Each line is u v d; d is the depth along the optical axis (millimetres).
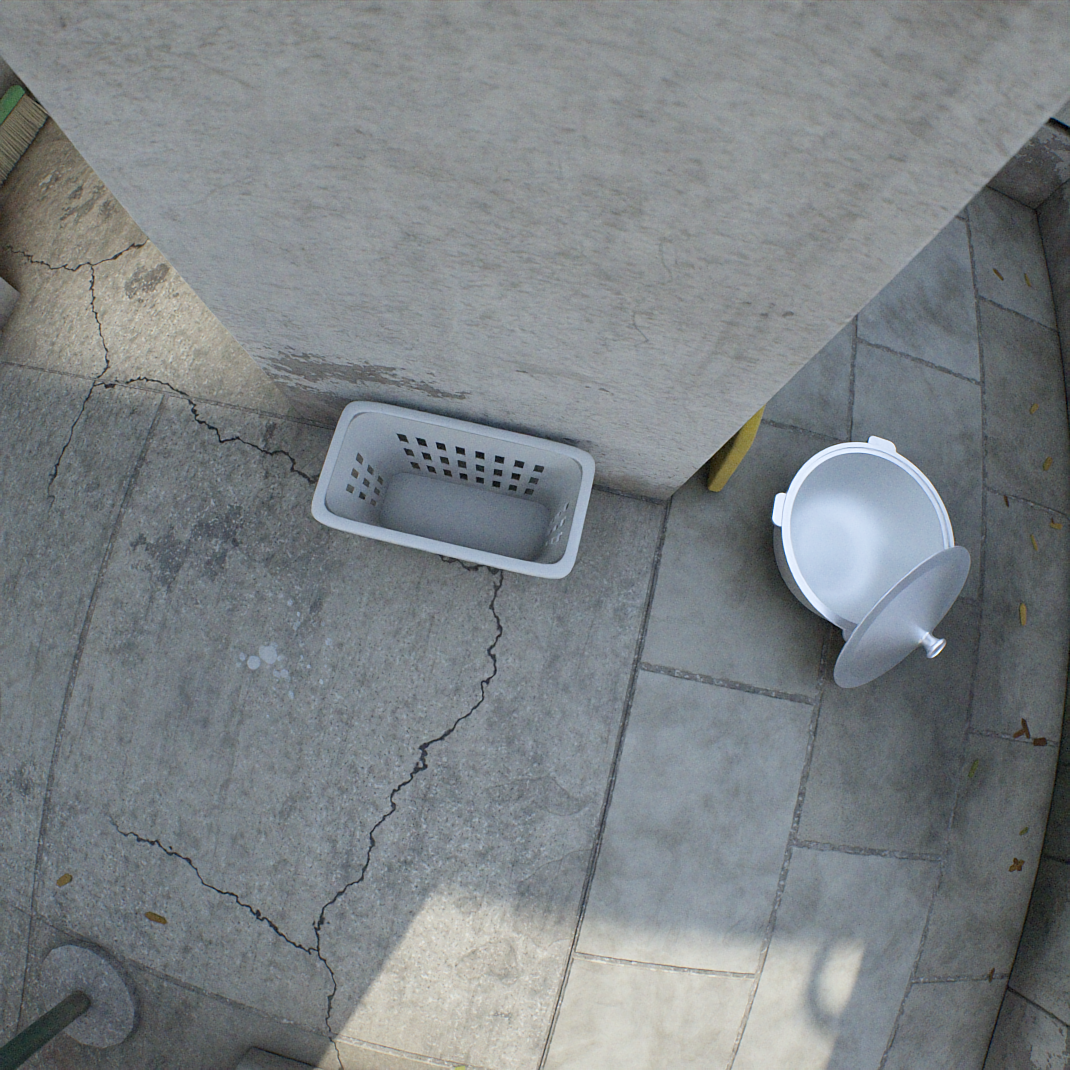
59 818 923
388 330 688
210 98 357
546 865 968
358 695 1010
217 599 1028
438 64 315
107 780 947
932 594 874
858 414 1176
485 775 994
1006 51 207
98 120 378
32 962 851
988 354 1237
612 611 1064
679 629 1064
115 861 917
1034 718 1063
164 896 911
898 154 297
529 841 975
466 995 912
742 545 1103
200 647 1009
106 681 984
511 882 959
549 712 1022
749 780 1015
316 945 915
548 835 979
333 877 943
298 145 404
